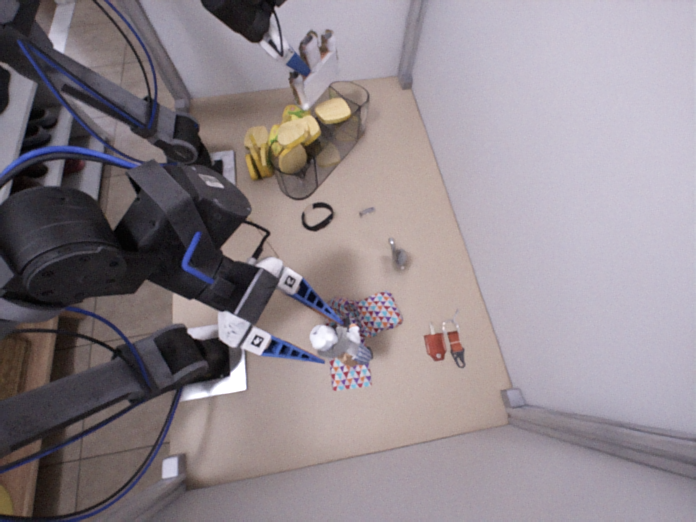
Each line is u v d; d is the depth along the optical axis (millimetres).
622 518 229
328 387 574
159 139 554
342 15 697
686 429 287
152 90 1863
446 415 560
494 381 583
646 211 295
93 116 1782
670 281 283
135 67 1933
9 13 350
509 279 538
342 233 689
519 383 556
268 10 430
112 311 1375
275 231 687
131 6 586
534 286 475
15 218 174
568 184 382
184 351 444
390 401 567
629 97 293
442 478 371
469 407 566
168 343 441
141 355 415
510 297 543
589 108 337
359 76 853
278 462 528
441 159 736
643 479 277
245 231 686
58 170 1336
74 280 187
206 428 545
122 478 1149
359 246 678
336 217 703
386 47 787
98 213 204
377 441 543
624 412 351
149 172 201
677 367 287
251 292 228
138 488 1139
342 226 695
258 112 812
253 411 556
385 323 592
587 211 360
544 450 397
